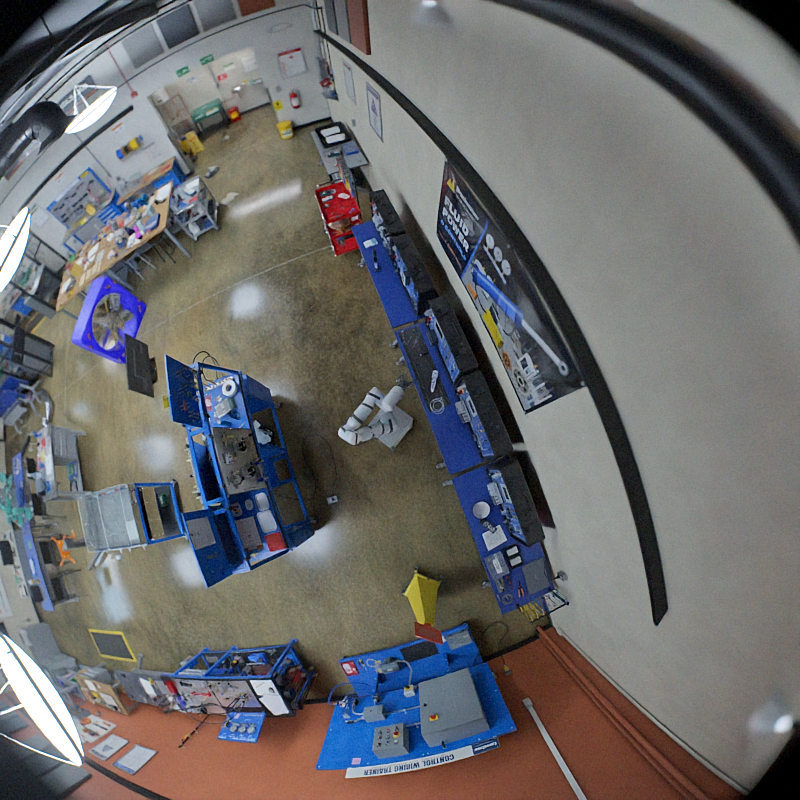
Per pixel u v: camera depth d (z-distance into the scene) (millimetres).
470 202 1811
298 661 2895
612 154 691
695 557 839
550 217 1184
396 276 3285
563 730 1405
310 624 3166
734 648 501
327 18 1983
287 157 4832
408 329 3144
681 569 927
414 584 3089
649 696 1062
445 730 1497
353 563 3350
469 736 1470
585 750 1068
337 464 3603
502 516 2746
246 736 1657
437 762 1260
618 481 1360
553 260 1313
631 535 1313
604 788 598
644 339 950
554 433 1941
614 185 764
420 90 1558
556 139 880
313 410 3742
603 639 1763
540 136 947
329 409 3743
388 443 2966
